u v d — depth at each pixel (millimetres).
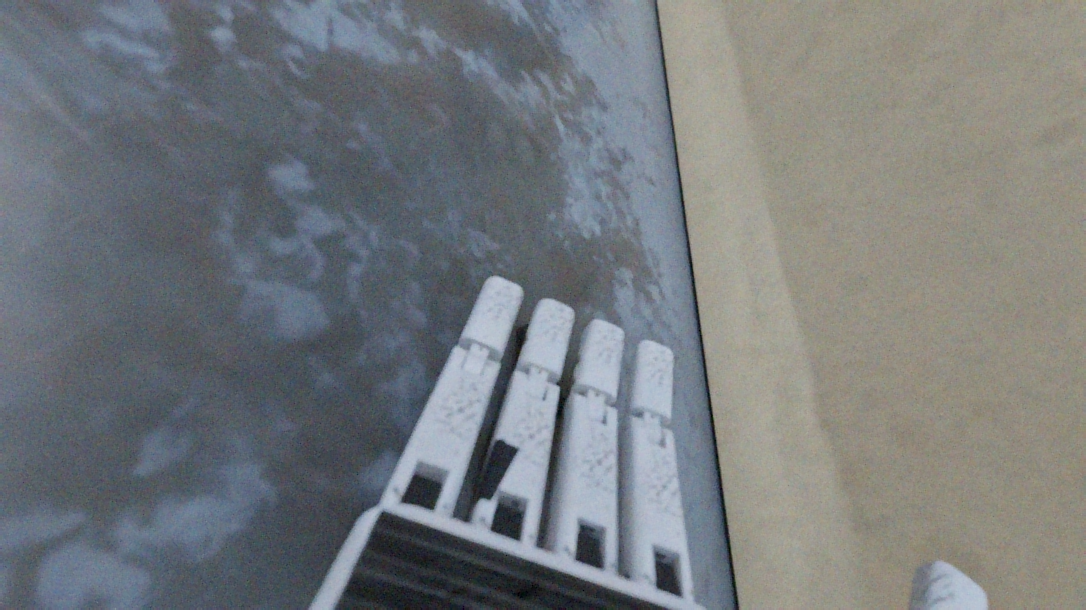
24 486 76
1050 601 157
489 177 189
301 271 121
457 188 173
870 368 220
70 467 80
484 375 119
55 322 84
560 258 210
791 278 264
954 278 207
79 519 79
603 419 128
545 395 124
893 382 211
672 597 84
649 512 106
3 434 76
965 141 221
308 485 107
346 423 118
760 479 242
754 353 267
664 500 111
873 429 211
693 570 215
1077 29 202
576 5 313
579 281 216
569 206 229
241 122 121
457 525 79
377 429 123
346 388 120
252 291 110
